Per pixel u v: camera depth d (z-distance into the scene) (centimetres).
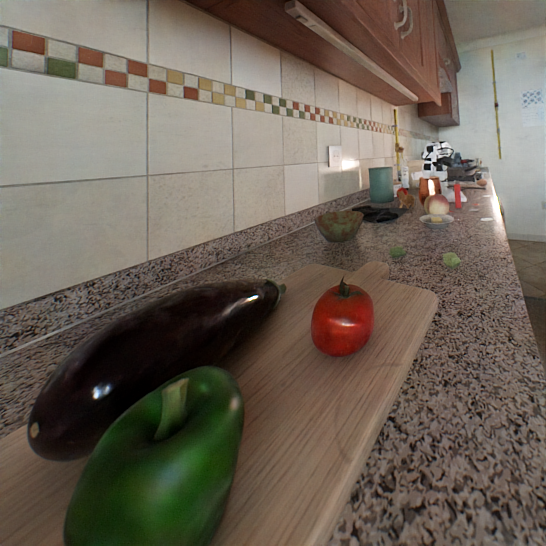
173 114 45.1
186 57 47.8
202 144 49.4
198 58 49.8
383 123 141.4
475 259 44.8
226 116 54.5
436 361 23.4
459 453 16.2
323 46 71.4
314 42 68.7
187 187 46.4
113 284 35.6
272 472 14.4
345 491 13.9
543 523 13.0
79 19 35.2
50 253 31.4
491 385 20.7
